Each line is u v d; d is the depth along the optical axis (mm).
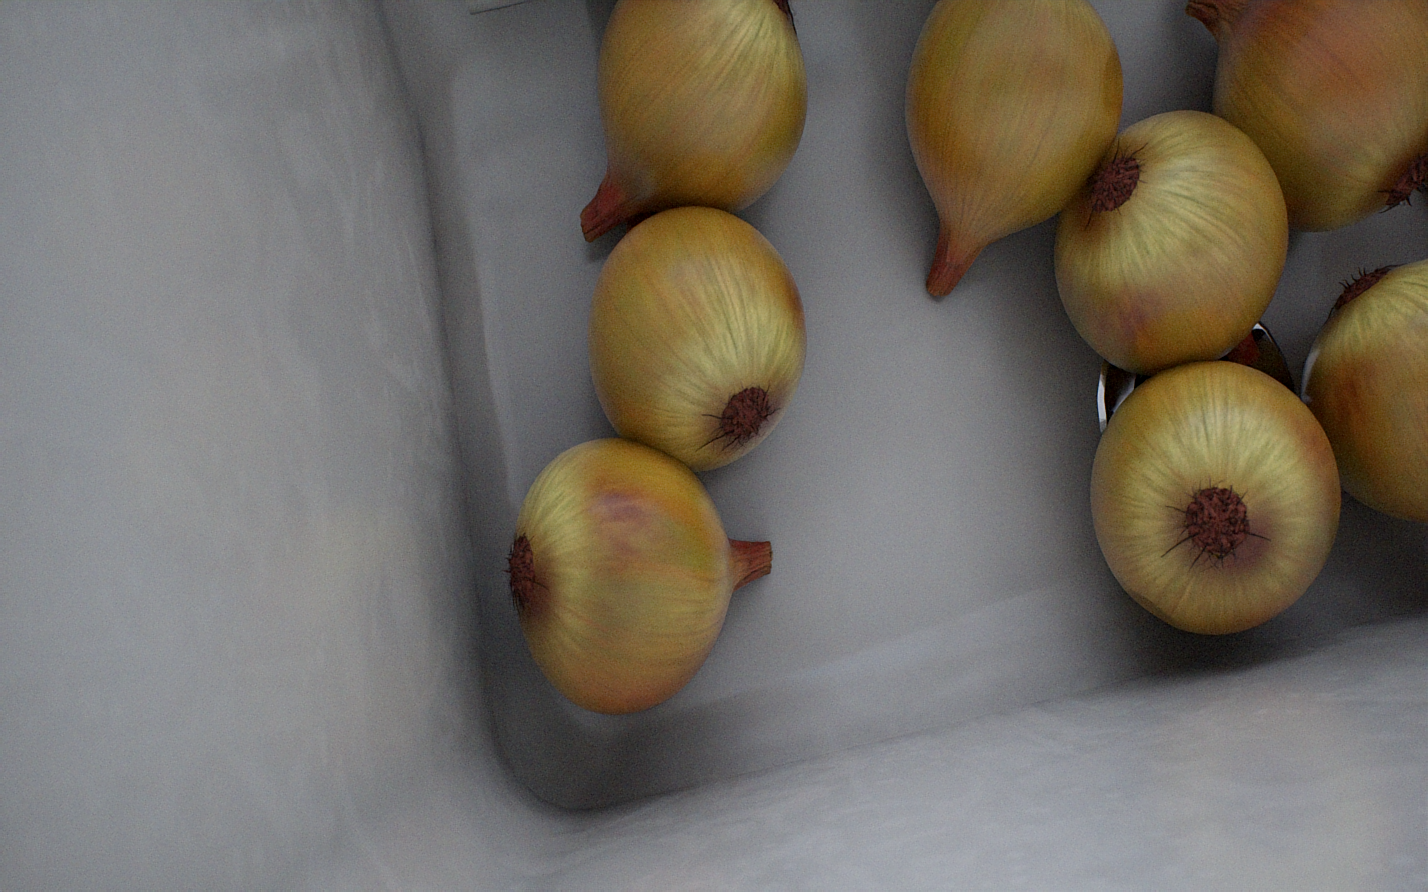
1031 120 296
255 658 165
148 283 149
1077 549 348
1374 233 361
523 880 241
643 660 281
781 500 348
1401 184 310
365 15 293
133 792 127
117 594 130
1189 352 305
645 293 287
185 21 175
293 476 192
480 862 244
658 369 286
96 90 143
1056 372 355
